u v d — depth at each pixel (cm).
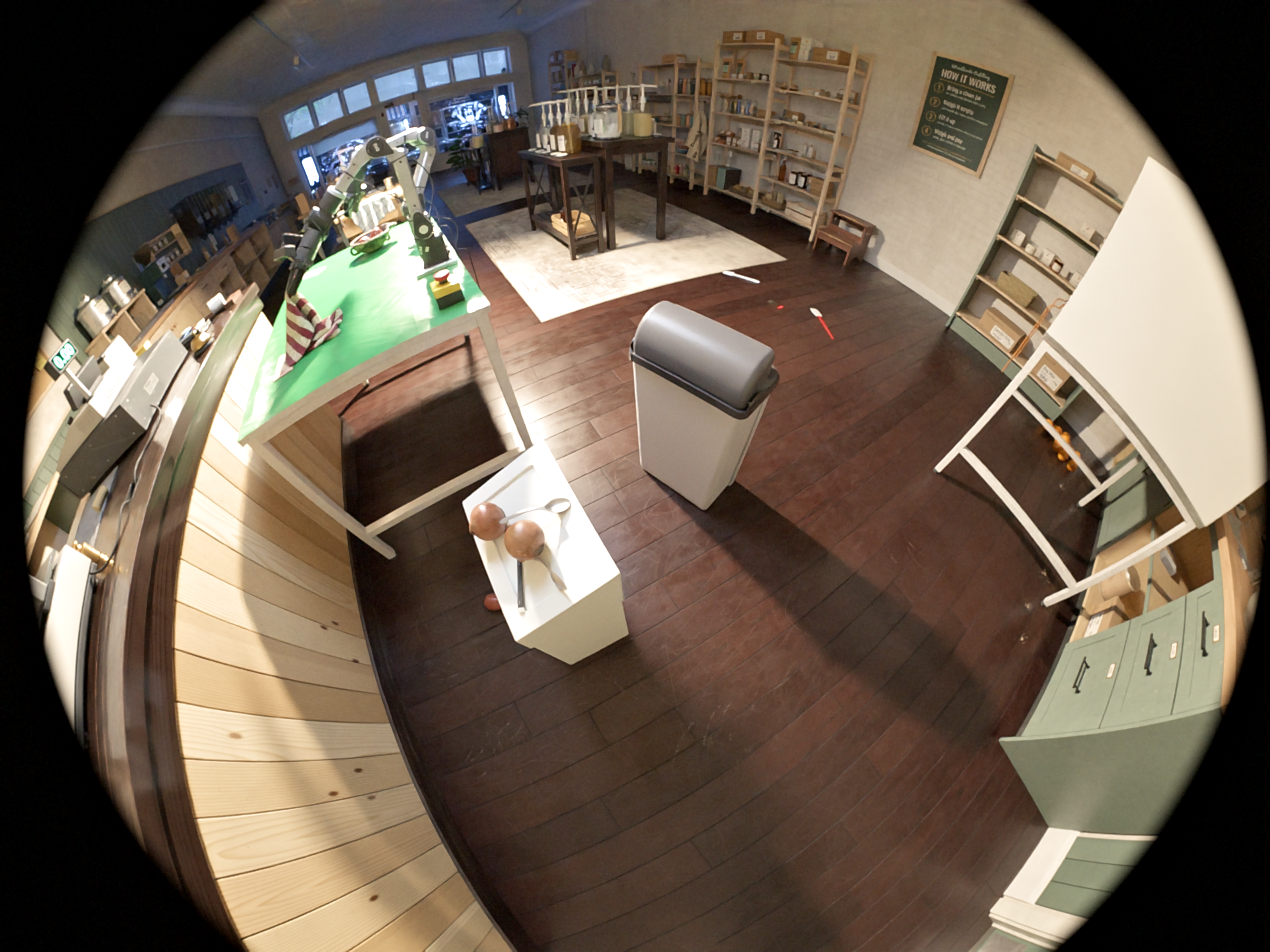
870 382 178.8
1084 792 43.5
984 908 43.9
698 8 202.9
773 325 203.3
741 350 82.9
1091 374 65.3
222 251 208.8
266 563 65.2
